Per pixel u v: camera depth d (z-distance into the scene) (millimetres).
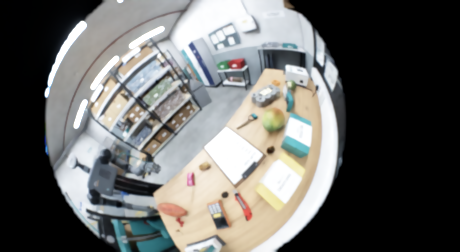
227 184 307
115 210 764
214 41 1541
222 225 152
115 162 459
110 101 1139
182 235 158
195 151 1569
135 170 430
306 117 198
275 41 540
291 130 211
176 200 348
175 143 2015
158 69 1350
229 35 1130
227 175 334
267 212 112
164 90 1616
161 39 2256
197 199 314
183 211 259
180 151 1762
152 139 1939
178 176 465
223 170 361
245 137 413
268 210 116
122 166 512
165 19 1040
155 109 1780
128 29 628
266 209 125
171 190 410
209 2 491
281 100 378
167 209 260
